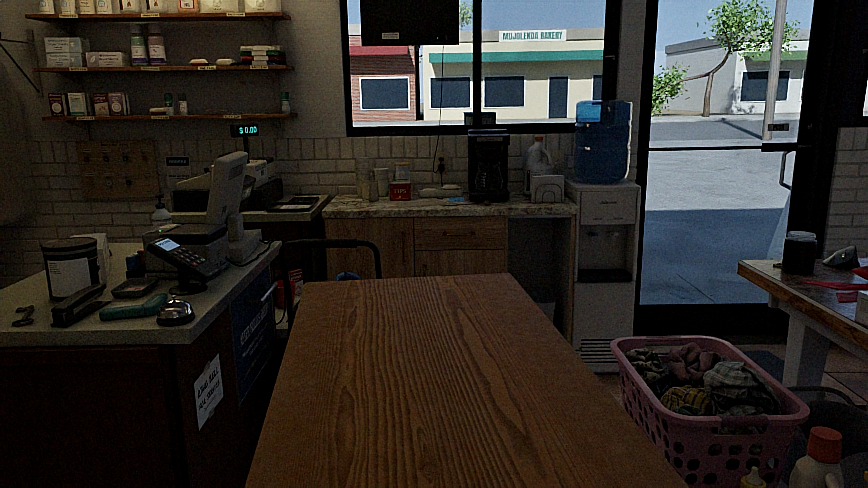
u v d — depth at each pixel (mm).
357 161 3241
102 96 3173
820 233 3478
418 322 1238
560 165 3346
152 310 1555
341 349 1114
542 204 2999
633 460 769
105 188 3395
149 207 3433
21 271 3519
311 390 962
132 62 3132
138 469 1558
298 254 2942
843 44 3257
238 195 2225
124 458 1552
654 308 3717
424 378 996
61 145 3361
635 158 3368
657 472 744
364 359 1071
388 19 3239
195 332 1503
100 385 1509
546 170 3179
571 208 2922
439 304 1341
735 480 1506
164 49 3136
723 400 1520
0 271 3520
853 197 3410
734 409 1504
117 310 1532
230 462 1868
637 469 751
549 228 3431
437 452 791
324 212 2931
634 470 749
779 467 1496
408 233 2958
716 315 3725
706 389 1534
